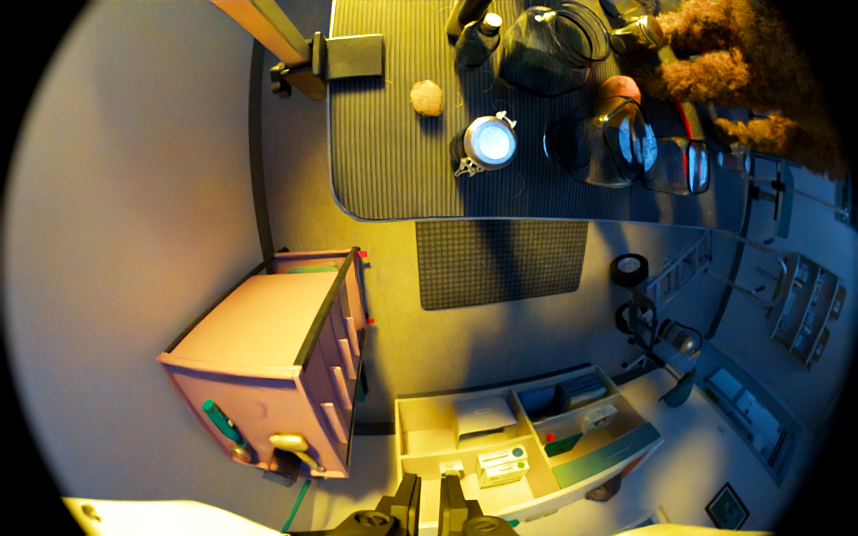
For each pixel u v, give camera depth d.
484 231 1.208
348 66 0.231
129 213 0.303
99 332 0.202
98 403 0.149
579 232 1.274
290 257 1.056
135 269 0.330
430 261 1.228
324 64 0.225
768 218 1.121
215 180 0.646
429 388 1.547
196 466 0.371
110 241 0.250
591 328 1.564
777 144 0.134
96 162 0.176
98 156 0.177
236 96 0.669
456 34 0.230
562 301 1.435
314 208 1.077
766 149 0.182
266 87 0.835
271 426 0.455
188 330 0.461
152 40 0.191
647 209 0.354
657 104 0.284
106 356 0.209
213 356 0.404
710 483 0.591
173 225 0.467
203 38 0.375
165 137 0.381
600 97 0.253
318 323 0.542
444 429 1.578
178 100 0.386
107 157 0.204
